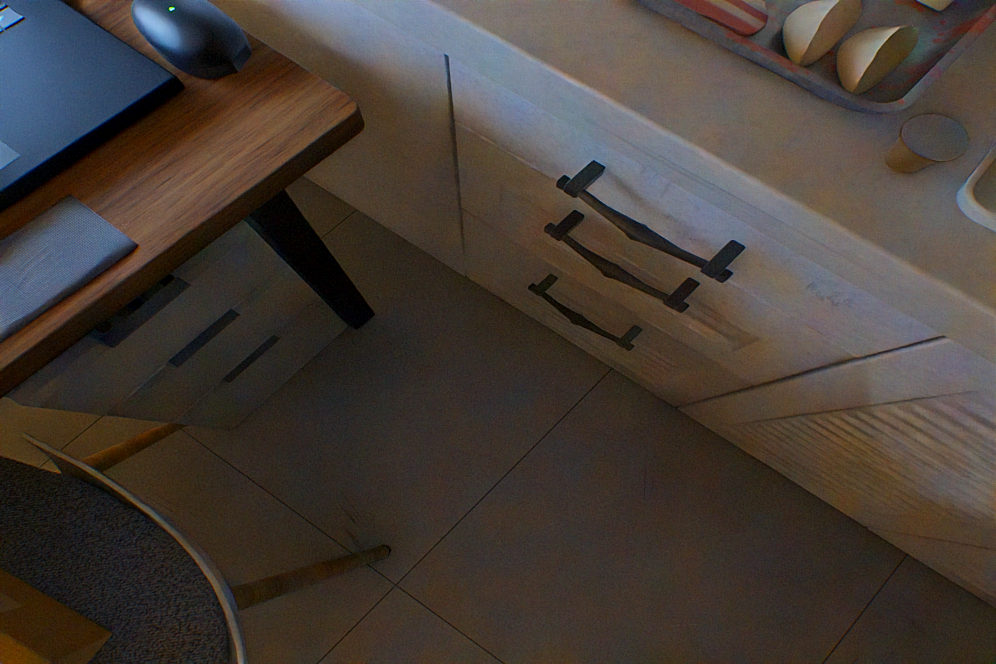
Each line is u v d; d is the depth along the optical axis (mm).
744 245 496
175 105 502
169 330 679
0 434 1136
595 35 421
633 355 957
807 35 397
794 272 488
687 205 495
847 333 521
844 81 400
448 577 1077
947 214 385
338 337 1201
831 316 513
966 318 384
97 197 476
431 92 583
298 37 651
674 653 1048
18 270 456
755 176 391
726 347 706
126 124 487
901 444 659
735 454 1148
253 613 1055
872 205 386
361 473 1126
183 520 1097
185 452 1132
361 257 1251
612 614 1064
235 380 921
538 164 583
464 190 755
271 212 662
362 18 539
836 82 410
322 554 1085
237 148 491
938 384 507
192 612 608
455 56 467
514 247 829
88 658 585
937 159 362
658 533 1105
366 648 1042
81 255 460
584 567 1086
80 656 563
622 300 765
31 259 458
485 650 1044
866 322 490
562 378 1185
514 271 938
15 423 1142
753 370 713
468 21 423
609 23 424
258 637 1044
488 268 993
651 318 760
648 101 406
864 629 1064
